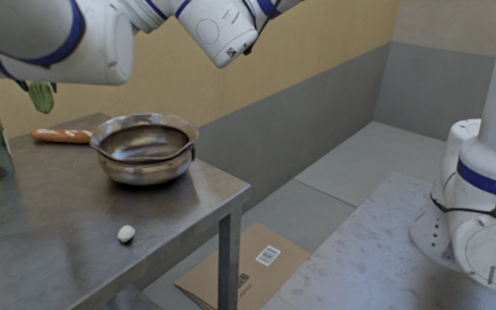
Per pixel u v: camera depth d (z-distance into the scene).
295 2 0.803
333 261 0.918
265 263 1.862
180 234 0.786
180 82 1.514
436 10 2.828
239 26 0.722
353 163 2.738
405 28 2.981
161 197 0.882
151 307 1.427
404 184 1.208
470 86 2.844
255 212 2.224
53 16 0.384
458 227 0.697
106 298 0.688
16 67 0.473
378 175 2.617
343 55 2.526
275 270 1.828
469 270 0.710
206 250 1.955
